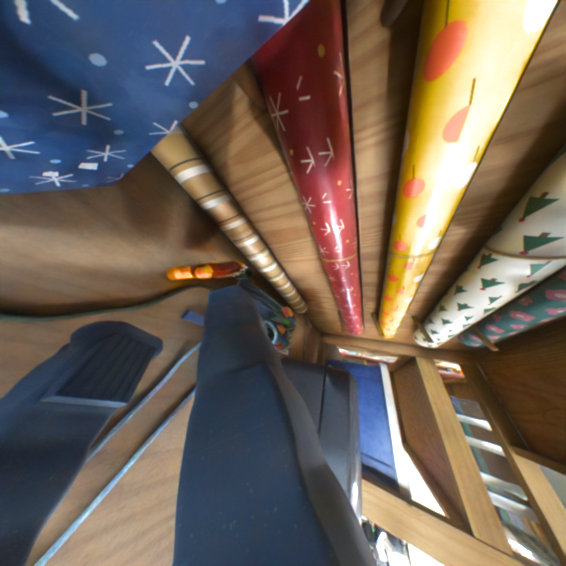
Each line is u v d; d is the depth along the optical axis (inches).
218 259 8.98
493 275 6.87
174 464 6.24
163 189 6.63
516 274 6.30
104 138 3.07
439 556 11.43
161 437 5.92
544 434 12.33
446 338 13.37
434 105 3.52
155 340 3.70
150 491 5.51
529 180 5.23
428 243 6.37
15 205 3.69
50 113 2.22
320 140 4.25
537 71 3.64
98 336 2.82
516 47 2.74
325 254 8.24
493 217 6.41
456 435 15.41
